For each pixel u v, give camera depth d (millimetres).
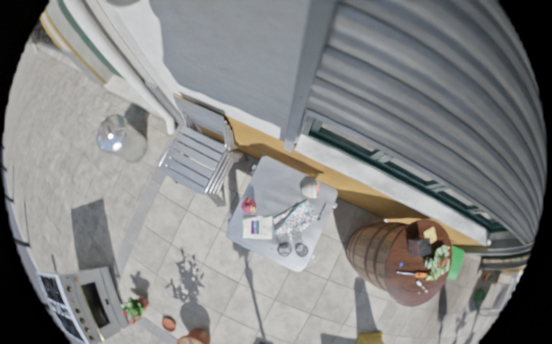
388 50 392
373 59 435
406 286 1065
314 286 1899
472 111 383
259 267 1945
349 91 568
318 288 1894
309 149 1262
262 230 1289
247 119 1314
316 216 1314
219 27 633
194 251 1967
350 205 2114
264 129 1340
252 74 826
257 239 1282
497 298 1280
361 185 1448
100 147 1718
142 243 1961
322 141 1242
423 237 1089
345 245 2008
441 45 308
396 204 1456
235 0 499
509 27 133
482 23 202
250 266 1946
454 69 330
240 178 2170
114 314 1532
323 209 1336
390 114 558
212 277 1904
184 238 1997
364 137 719
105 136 1728
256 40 628
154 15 676
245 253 1978
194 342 1482
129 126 1885
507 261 1281
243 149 2109
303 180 1383
